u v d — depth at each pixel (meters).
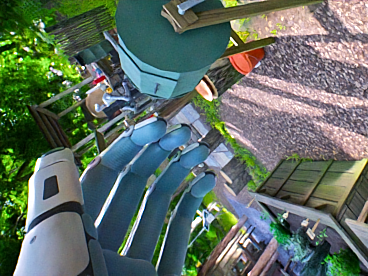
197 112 4.982
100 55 4.273
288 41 1.953
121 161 0.155
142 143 0.157
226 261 11.274
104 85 5.204
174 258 0.149
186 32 1.112
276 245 6.367
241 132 3.911
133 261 0.132
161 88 1.261
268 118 2.975
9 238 13.177
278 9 1.320
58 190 0.118
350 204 1.902
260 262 6.110
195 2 1.041
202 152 0.167
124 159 0.155
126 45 0.981
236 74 2.380
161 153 0.169
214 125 4.700
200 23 1.082
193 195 0.168
